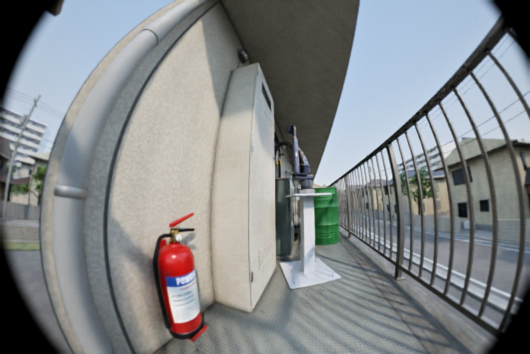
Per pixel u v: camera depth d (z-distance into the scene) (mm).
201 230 625
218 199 724
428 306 259
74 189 110
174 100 480
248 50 1260
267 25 955
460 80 178
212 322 415
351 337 295
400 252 642
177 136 517
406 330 211
